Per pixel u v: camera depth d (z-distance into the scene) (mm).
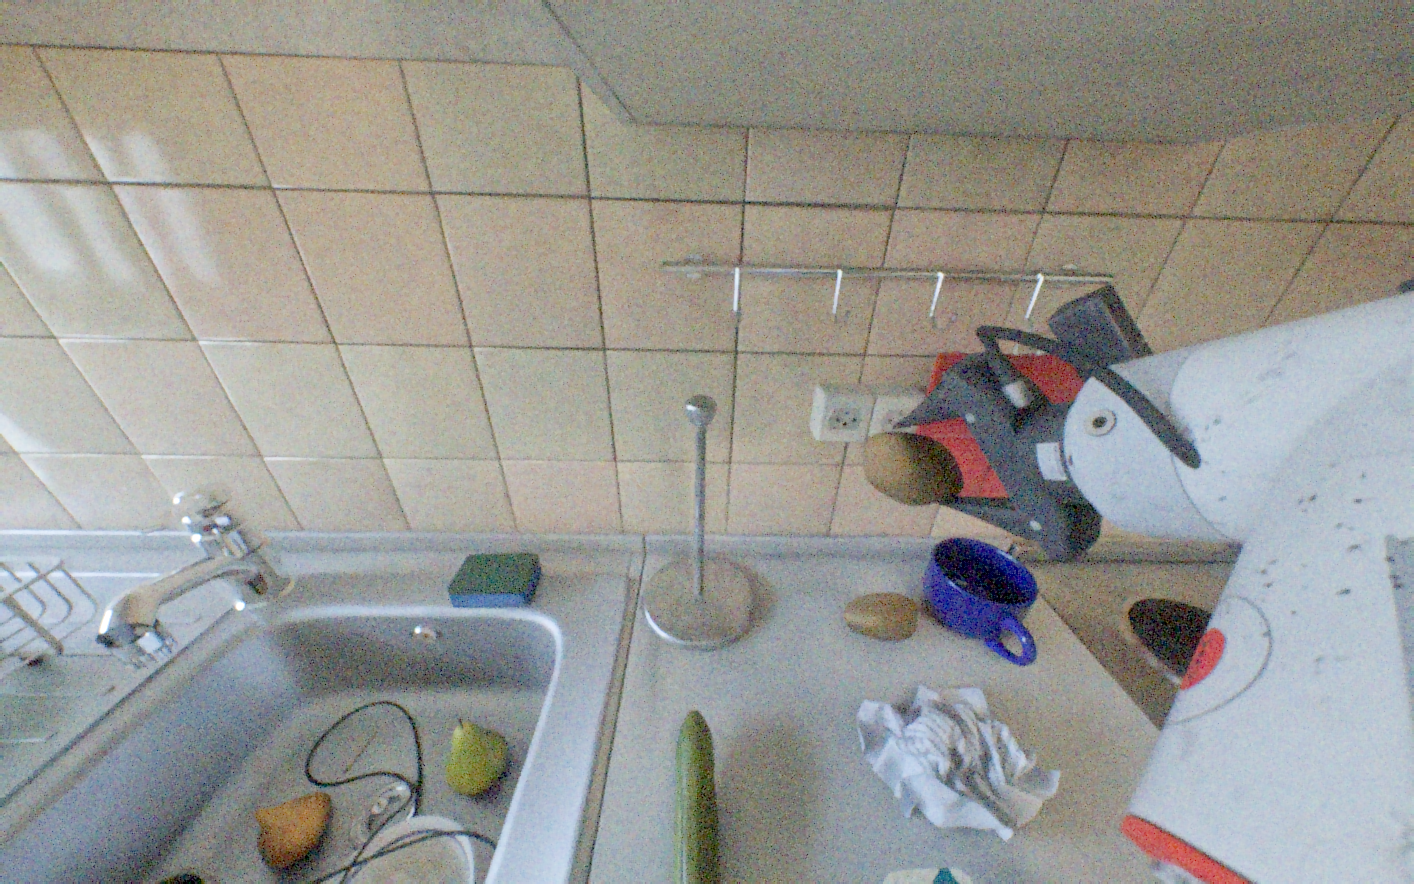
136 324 460
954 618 484
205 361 481
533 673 568
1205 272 453
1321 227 434
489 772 475
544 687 575
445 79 366
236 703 483
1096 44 186
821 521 607
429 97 372
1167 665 476
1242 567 110
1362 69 205
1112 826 351
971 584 559
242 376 489
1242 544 150
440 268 438
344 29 354
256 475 554
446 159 393
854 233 429
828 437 496
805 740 402
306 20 351
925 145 395
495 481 565
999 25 171
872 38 187
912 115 322
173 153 387
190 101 370
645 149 392
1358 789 69
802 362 493
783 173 403
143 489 562
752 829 343
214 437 526
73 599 524
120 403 503
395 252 430
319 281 442
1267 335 138
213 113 374
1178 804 86
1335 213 430
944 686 453
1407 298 115
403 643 543
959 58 207
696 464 442
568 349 483
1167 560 630
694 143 391
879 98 279
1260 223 431
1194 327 481
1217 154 402
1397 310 113
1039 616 537
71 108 371
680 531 612
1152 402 147
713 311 463
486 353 482
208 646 471
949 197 415
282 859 411
